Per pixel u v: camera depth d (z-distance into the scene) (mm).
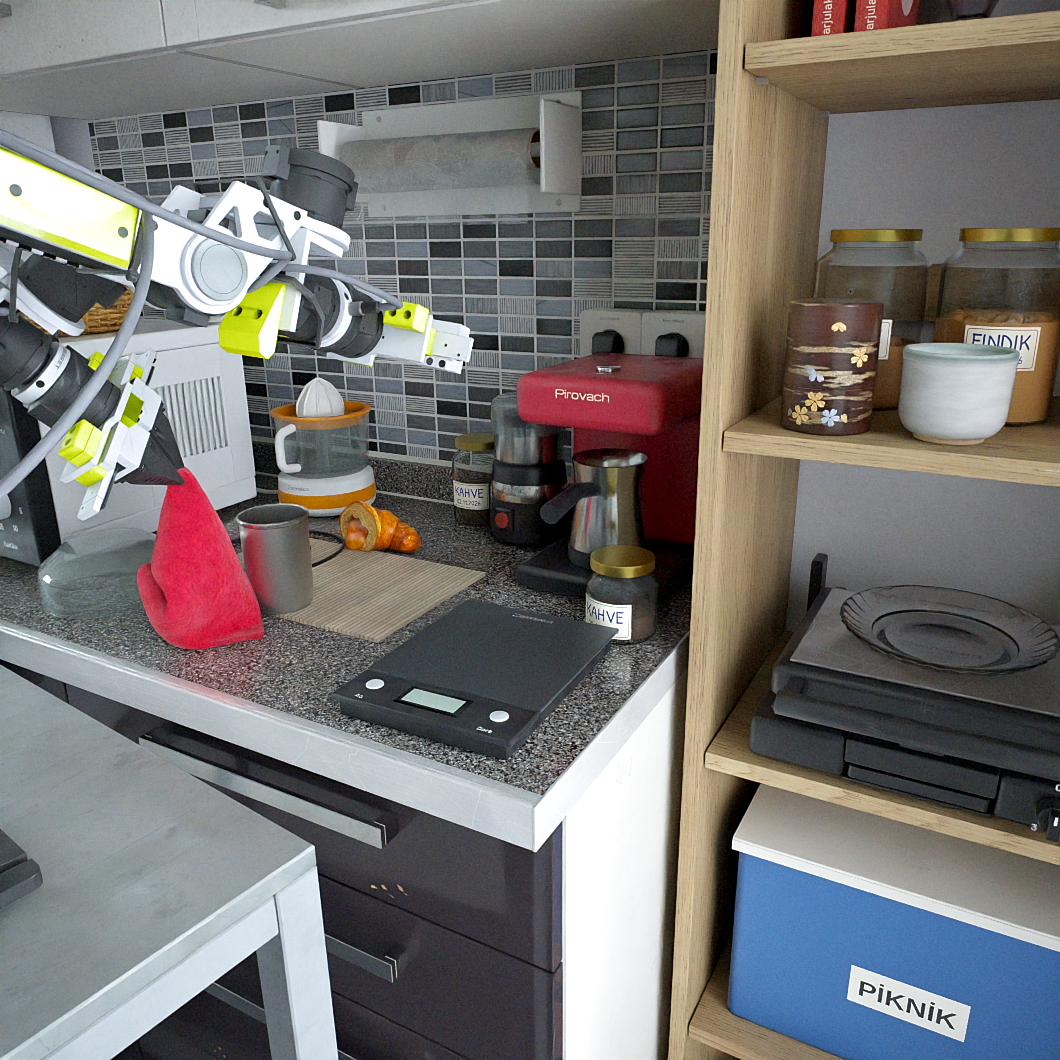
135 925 506
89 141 1509
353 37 907
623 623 850
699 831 896
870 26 703
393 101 1202
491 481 1140
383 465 1367
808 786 818
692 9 809
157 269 557
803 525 1092
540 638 823
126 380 795
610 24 865
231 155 1366
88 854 565
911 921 842
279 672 816
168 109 1389
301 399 1253
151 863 557
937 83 741
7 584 1032
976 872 853
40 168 488
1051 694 746
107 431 754
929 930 835
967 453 675
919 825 776
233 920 527
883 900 850
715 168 697
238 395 1266
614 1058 881
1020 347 735
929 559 1030
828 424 733
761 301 815
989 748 685
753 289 786
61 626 918
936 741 702
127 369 801
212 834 583
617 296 1125
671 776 913
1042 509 957
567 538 1072
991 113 879
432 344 759
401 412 1346
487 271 1206
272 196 605
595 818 735
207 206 631
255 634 878
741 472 839
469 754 684
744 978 958
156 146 1437
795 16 781
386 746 695
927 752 763
